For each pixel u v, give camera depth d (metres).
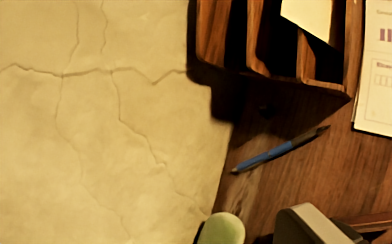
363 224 0.220
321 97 0.311
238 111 0.385
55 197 0.224
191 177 0.351
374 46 0.265
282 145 0.330
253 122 0.369
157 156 0.302
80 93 0.223
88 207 0.251
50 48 0.195
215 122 0.361
